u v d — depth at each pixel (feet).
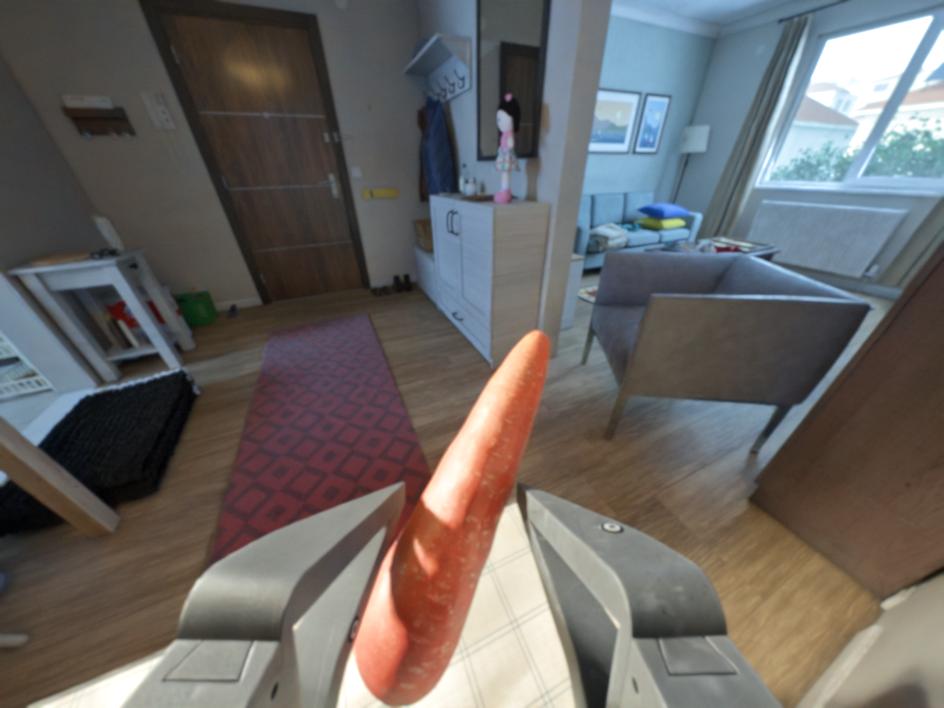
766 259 9.164
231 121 7.432
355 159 8.846
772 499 3.538
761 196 11.580
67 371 5.714
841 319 3.200
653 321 3.511
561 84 4.244
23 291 5.049
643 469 4.191
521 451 0.432
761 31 10.505
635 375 3.938
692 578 0.199
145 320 5.944
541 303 5.930
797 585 2.993
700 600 0.190
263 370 6.399
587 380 5.961
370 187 9.346
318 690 0.237
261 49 7.061
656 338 3.613
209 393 5.795
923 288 2.268
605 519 0.292
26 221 5.440
